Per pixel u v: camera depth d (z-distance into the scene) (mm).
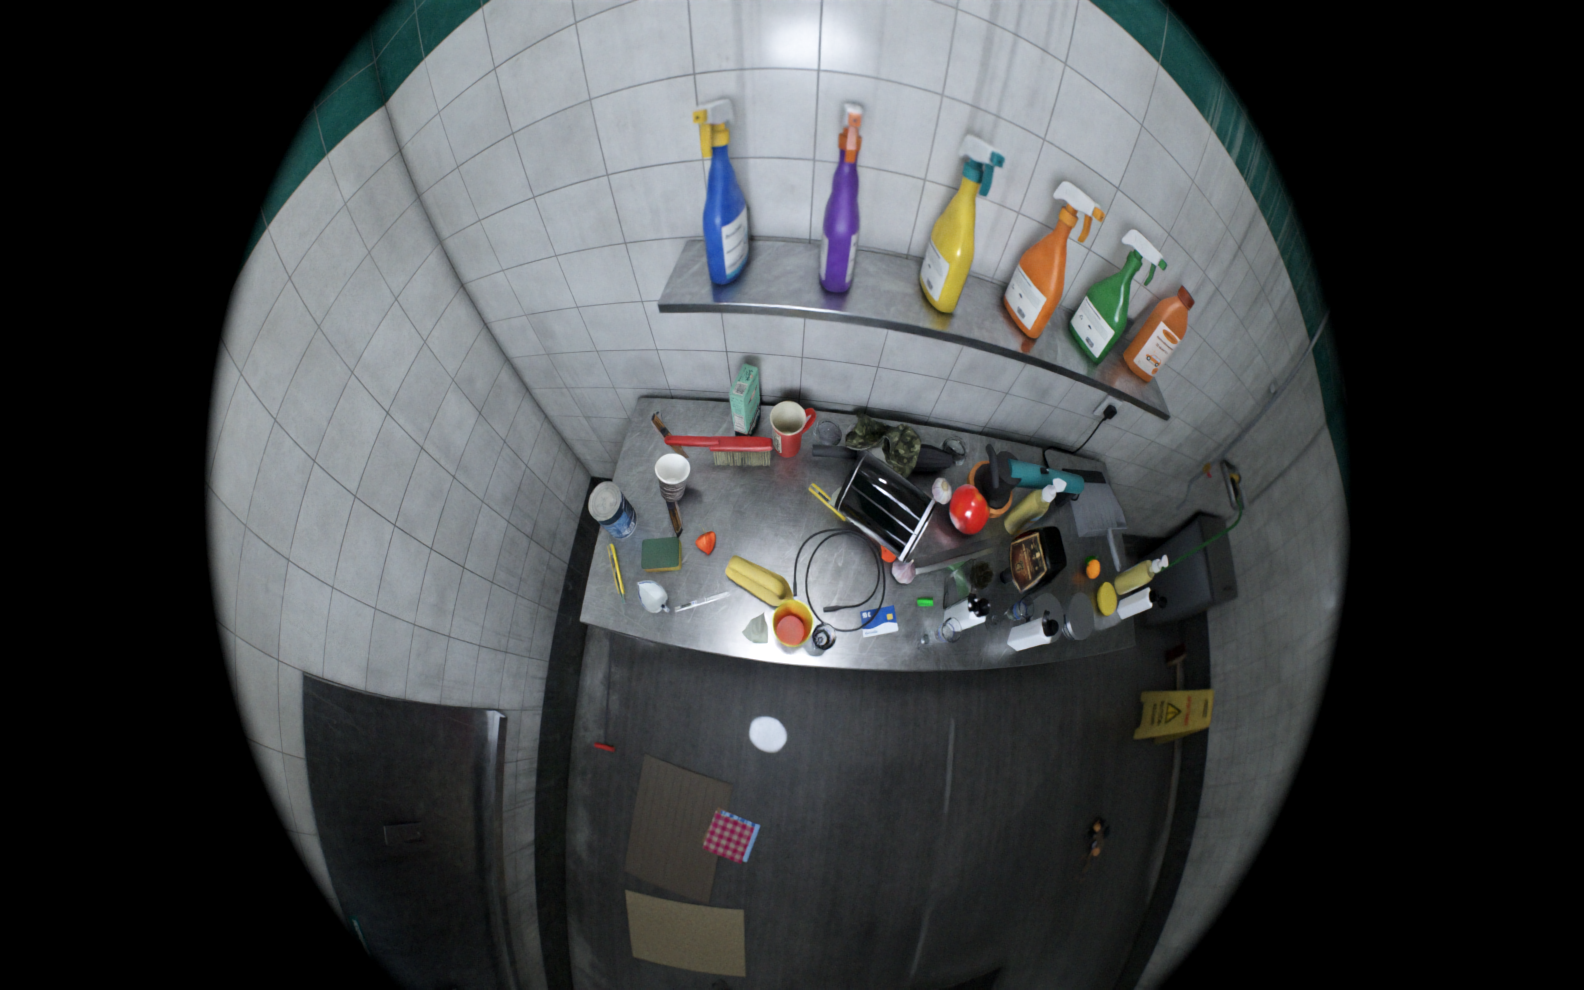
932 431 977
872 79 341
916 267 585
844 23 268
